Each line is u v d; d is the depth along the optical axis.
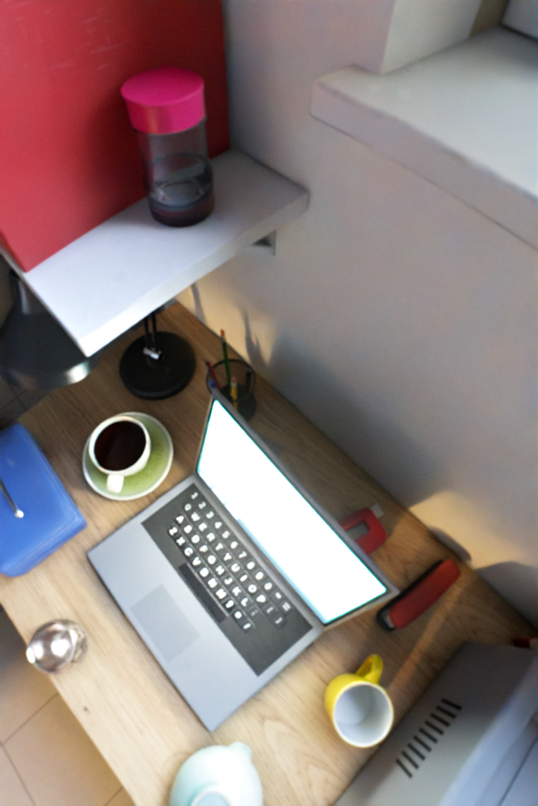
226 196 0.394
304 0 0.270
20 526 0.609
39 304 0.442
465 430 0.465
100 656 0.595
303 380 0.701
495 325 0.344
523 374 0.352
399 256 0.376
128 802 1.049
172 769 0.531
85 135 0.304
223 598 0.627
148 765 0.532
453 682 0.527
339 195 0.380
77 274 0.345
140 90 0.277
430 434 0.524
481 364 0.385
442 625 0.628
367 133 0.263
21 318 0.447
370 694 0.577
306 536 0.530
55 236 0.345
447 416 0.475
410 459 0.602
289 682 0.589
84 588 0.639
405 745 0.493
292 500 0.518
